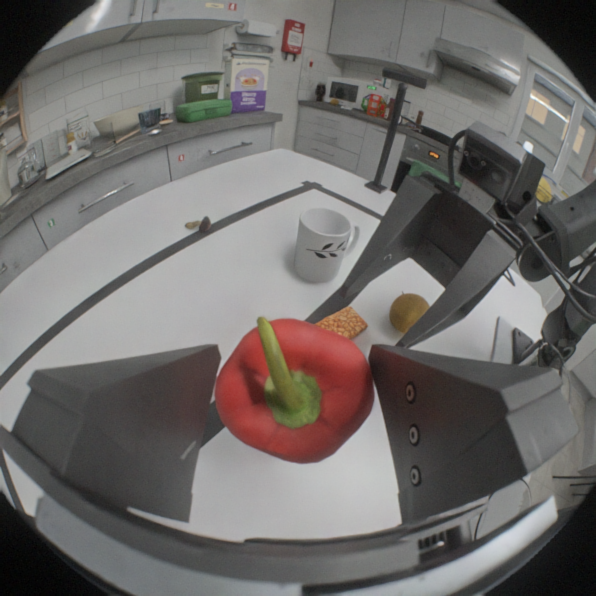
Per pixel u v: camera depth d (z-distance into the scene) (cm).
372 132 140.9
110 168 52.0
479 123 9.9
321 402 10.9
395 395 8.6
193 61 80.4
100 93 56.8
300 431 10.5
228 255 43.3
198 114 68.3
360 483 21.5
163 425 5.9
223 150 78.1
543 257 14.0
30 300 29.6
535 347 27.5
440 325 14.8
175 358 7.5
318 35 114.8
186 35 63.6
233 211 53.2
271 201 57.6
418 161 128.2
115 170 53.8
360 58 130.6
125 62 54.0
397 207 14.8
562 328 20.9
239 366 11.3
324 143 170.6
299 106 160.9
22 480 8.9
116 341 29.2
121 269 38.4
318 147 176.2
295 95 151.6
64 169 41.2
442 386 5.4
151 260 40.6
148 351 29.3
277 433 10.4
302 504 19.6
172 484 5.5
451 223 15.4
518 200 15.1
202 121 69.8
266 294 38.3
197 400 8.8
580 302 17.1
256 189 61.4
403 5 65.8
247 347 11.4
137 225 47.5
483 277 11.5
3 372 18.2
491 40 48.9
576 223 11.7
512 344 34.9
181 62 76.2
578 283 18.4
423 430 6.0
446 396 5.2
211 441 23.3
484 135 9.4
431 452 5.3
